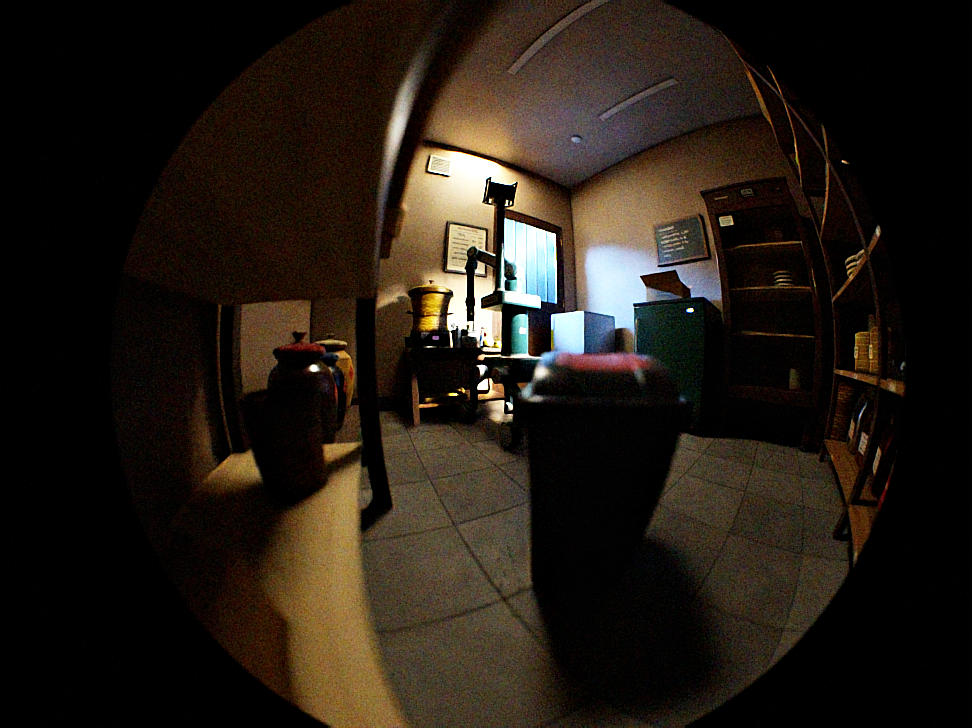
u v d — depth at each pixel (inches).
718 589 9.62
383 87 2.24
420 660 7.40
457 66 4.30
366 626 5.21
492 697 4.90
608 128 58.31
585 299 107.63
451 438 53.40
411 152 9.85
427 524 24.09
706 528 18.38
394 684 4.58
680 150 51.81
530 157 83.43
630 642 8.22
